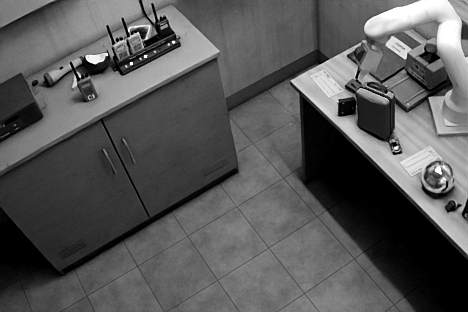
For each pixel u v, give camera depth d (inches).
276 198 107.64
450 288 90.82
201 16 100.54
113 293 98.60
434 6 62.39
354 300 92.19
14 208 81.83
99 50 88.56
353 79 83.26
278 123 119.82
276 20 112.69
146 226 107.17
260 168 112.74
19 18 79.08
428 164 68.67
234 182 111.32
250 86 122.43
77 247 97.61
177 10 92.70
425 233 98.40
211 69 86.88
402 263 95.29
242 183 110.92
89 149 83.16
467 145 73.92
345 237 100.25
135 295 97.89
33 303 98.84
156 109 85.87
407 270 94.29
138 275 100.46
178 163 98.24
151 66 84.13
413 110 79.18
